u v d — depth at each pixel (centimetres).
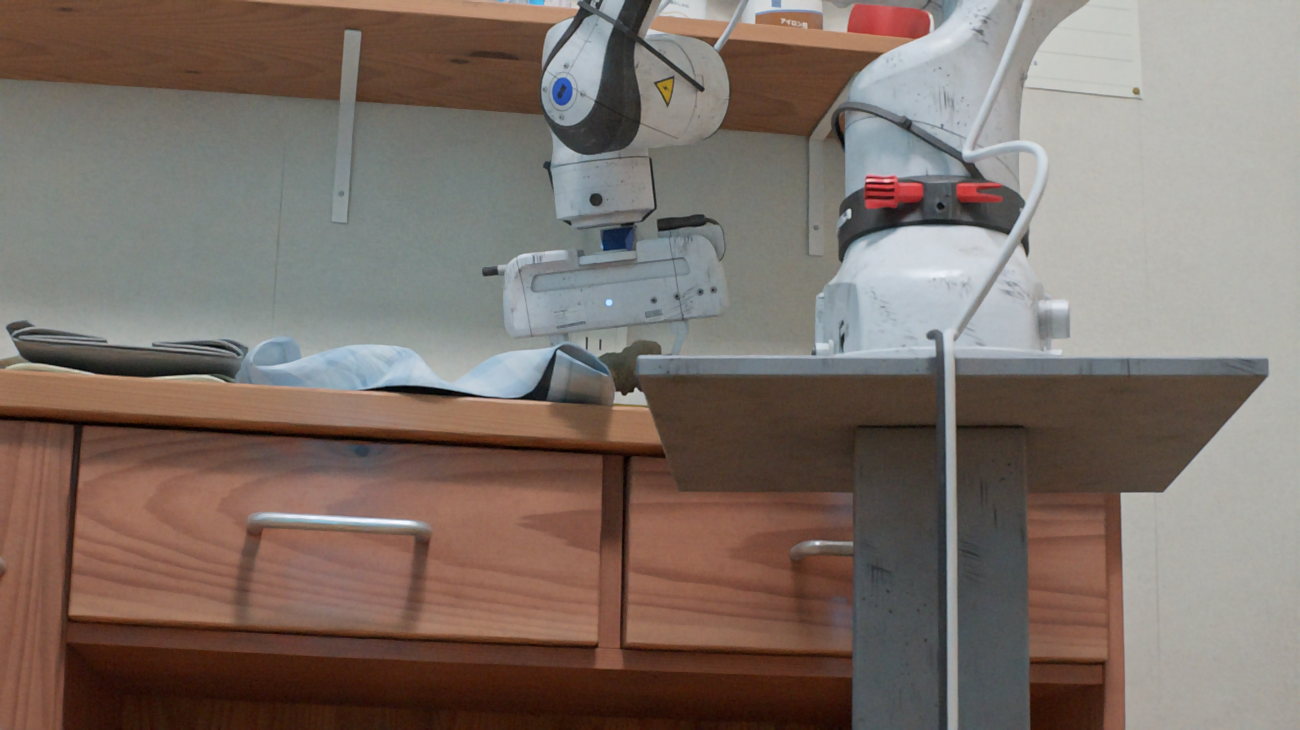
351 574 143.2
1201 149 220.0
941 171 121.9
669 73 168.7
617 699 173.1
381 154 204.5
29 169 198.2
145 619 140.1
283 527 139.7
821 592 148.5
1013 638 115.6
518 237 204.9
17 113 199.2
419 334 201.0
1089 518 153.2
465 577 144.5
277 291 199.6
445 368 200.6
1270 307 217.1
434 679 158.7
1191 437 120.7
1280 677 207.7
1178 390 109.0
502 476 146.5
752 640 146.8
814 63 192.8
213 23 185.8
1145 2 223.1
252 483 143.5
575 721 193.7
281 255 200.5
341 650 143.6
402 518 144.7
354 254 201.7
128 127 200.8
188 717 187.8
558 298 181.0
